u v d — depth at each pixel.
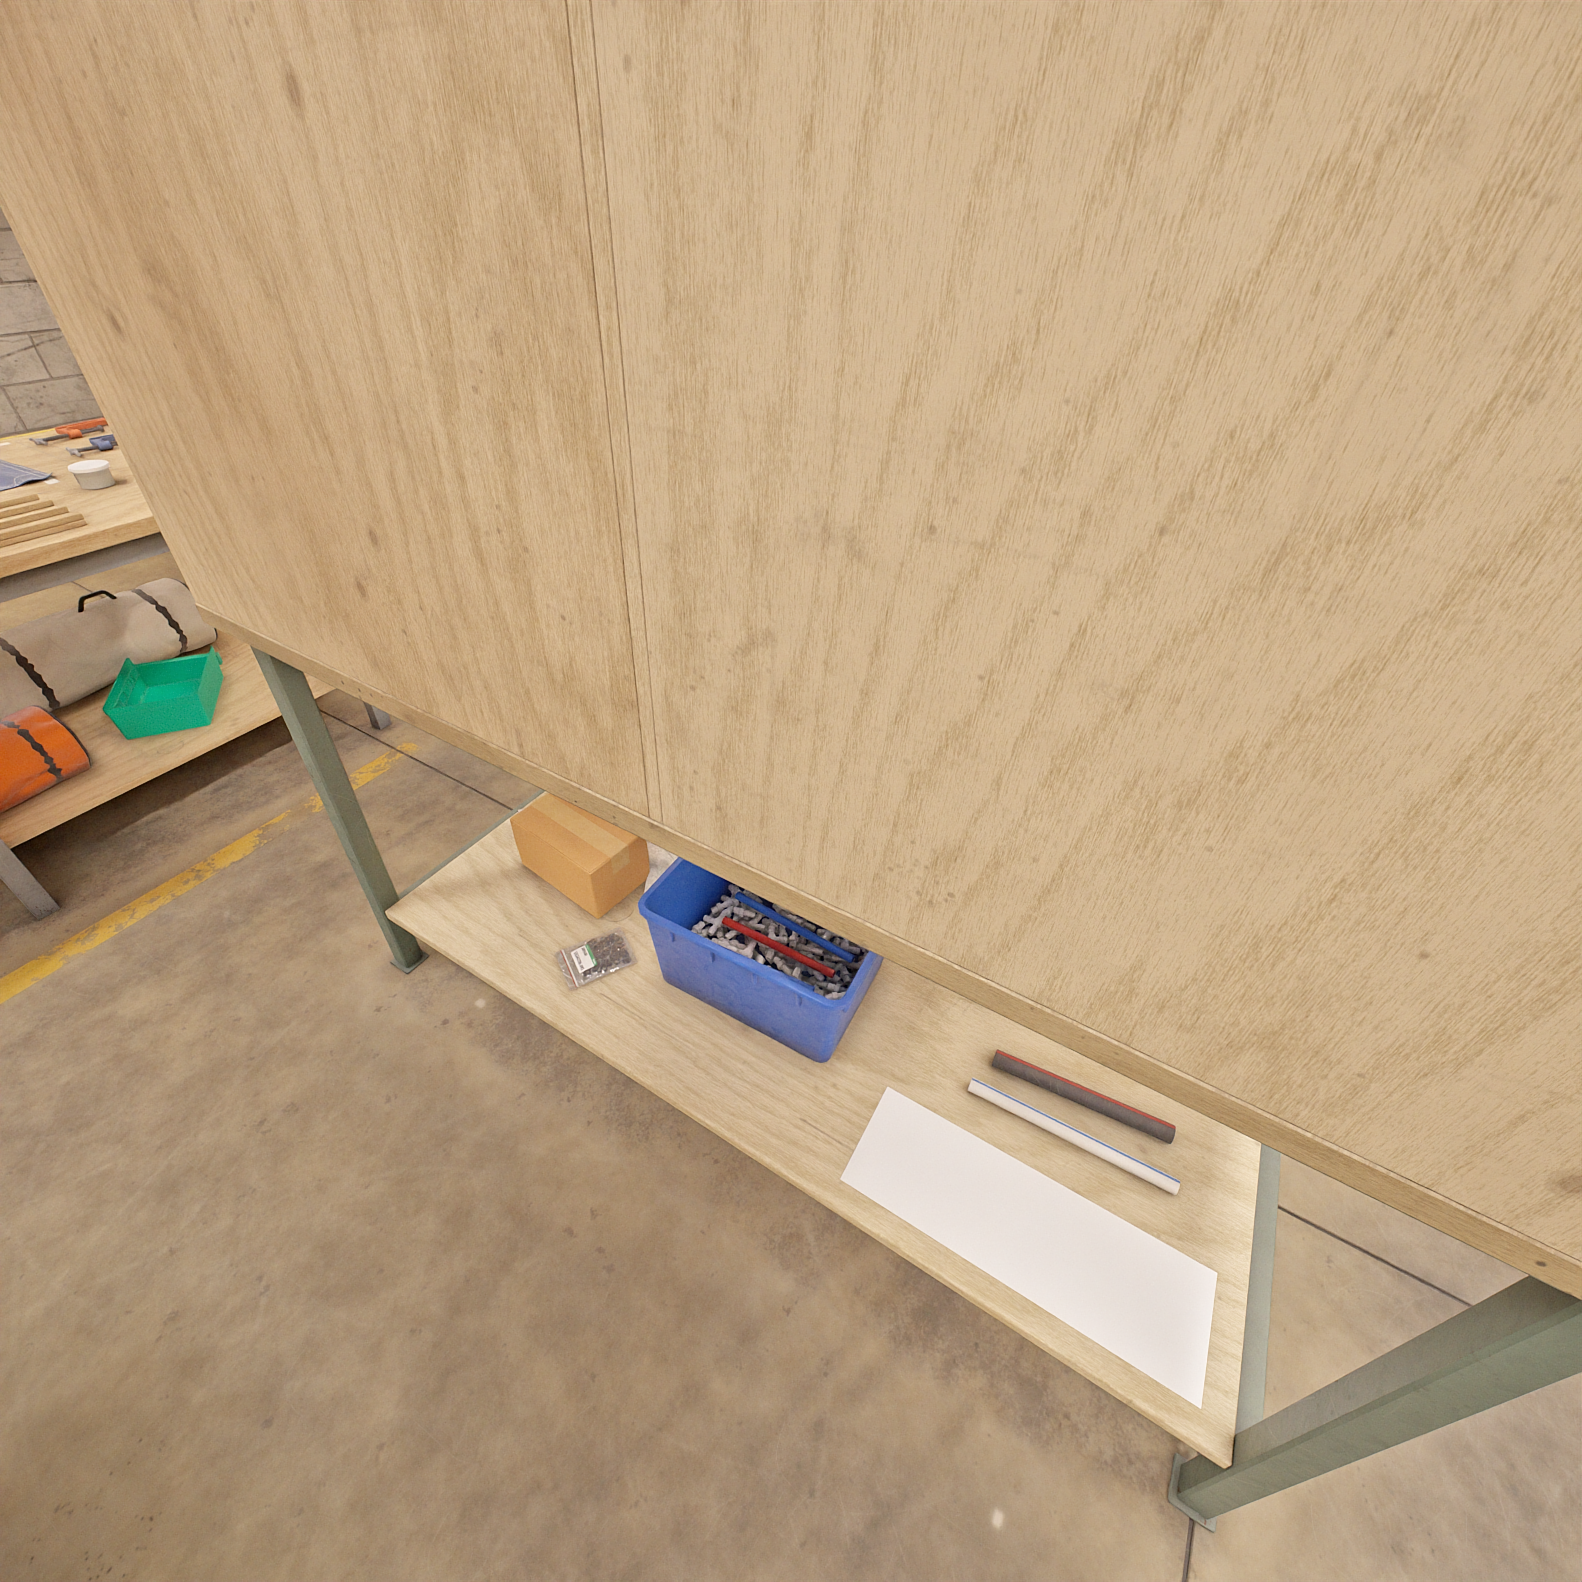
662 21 0.393
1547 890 0.387
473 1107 1.459
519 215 0.498
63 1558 0.979
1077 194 0.341
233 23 0.539
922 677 0.521
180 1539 0.995
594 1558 0.993
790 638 0.565
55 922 1.776
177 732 2.036
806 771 0.631
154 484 1.002
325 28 0.501
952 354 0.403
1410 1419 0.705
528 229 0.500
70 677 2.064
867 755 0.585
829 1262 1.270
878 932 0.689
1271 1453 0.865
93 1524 1.004
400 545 0.772
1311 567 0.368
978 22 0.328
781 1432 1.097
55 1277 1.221
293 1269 1.239
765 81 0.382
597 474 0.581
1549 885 0.386
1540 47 0.256
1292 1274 1.276
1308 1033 0.507
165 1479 1.040
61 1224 1.281
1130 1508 1.045
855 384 0.439
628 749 0.748
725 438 0.504
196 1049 1.536
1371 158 0.289
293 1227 1.288
